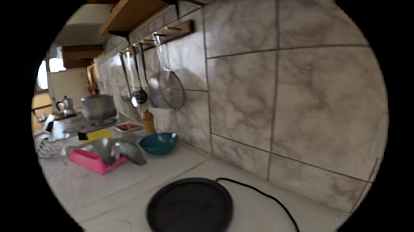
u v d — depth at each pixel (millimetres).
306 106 277
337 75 228
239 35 332
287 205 310
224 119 437
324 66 238
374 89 193
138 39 688
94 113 881
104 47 1190
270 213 295
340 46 212
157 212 295
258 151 384
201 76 455
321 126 267
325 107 254
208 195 339
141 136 719
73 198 333
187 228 258
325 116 258
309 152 294
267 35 289
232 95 394
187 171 456
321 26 221
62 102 984
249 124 381
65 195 338
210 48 401
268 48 296
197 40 426
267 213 296
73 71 1841
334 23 206
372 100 199
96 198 344
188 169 465
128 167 482
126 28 695
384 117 184
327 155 270
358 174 235
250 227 268
